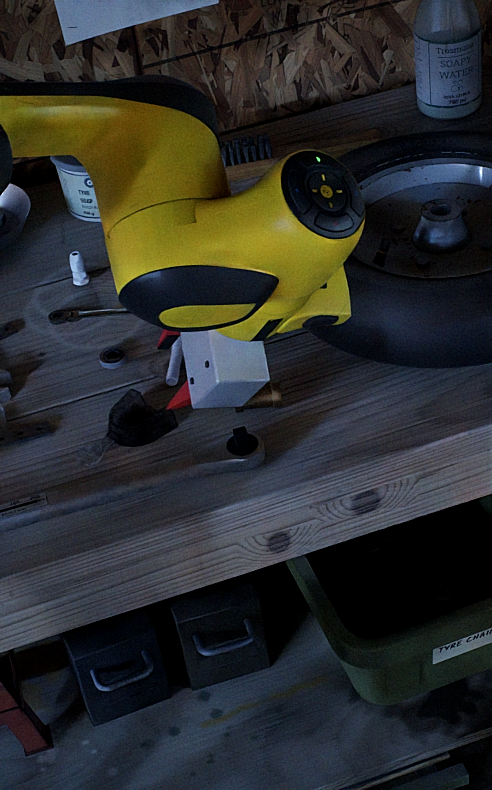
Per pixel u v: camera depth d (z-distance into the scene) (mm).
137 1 1752
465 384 1449
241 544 1430
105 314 1606
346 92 1929
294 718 1823
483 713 1794
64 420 1481
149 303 983
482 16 1923
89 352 1563
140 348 1558
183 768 1785
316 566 2010
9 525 1354
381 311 1427
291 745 1792
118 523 1357
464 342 1413
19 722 1811
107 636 1781
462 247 1540
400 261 1539
